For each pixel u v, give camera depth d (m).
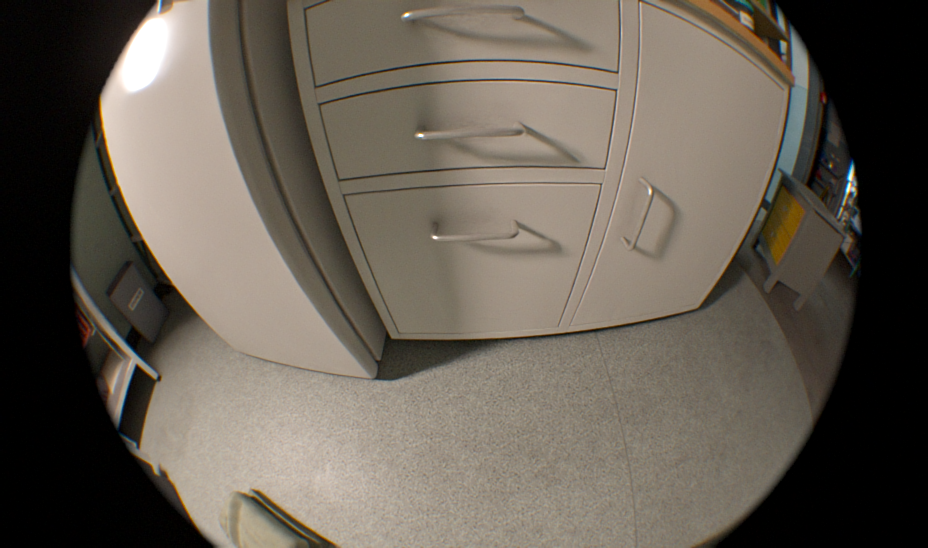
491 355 0.712
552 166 0.367
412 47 0.253
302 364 0.600
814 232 0.368
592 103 0.293
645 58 0.236
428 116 0.315
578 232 0.436
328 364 0.573
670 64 0.232
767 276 0.747
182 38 0.094
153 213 0.257
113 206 0.420
